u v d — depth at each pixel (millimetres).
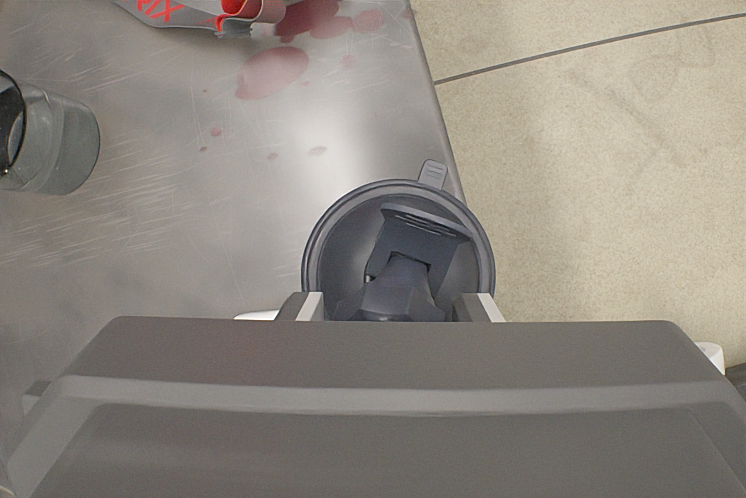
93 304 314
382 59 295
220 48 304
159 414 79
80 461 68
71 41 314
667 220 1140
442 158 292
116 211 311
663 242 1142
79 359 87
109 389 82
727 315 1128
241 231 304
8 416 323
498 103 1174
